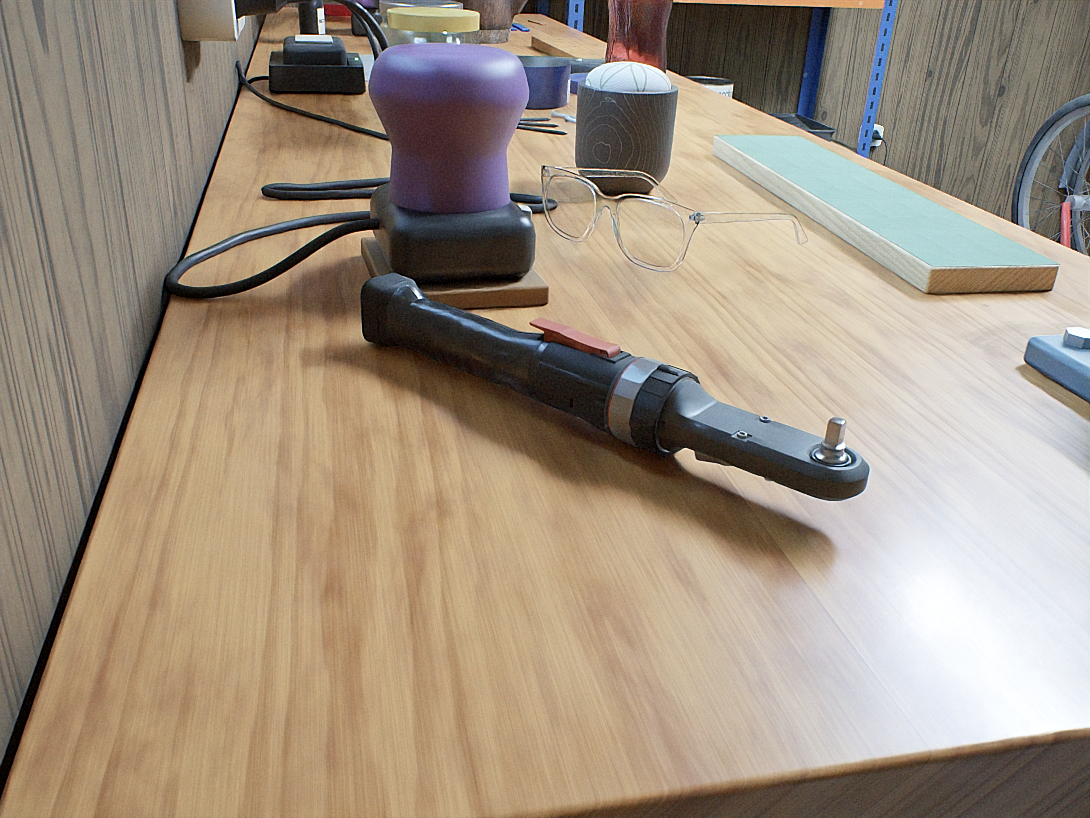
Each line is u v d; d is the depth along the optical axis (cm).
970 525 36.9
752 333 53.5
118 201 44.5
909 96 316.3
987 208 341.4
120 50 47.1
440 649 29.3
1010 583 33.6
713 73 298.9
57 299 33.4
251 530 34.5
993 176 336.2
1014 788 27.8
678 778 25.3
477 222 53.6
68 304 34.8
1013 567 34.5
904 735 27.0
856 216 69.5
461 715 27.0
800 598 32.4
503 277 55.5
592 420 40.7
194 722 26.3
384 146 92.1
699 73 297.9
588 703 27.6
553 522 35.8
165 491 36.6
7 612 26.6
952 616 31.9
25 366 29.5
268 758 25.3
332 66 115.5
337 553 33.5
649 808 24.8
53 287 33.0
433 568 33.0
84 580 31.6
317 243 55.7
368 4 170.2
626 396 39.1
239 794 24.2
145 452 39.1
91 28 41.2
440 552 33.8
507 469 39.1
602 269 62.2
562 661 29.1
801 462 35.3
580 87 76.5
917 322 56.1
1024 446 42.8
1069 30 318.1
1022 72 321.1
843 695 28.3
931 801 27.2
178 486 36.9
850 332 54.2
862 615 31.7
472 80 50.5
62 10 36.5
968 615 31.9
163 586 31.5
